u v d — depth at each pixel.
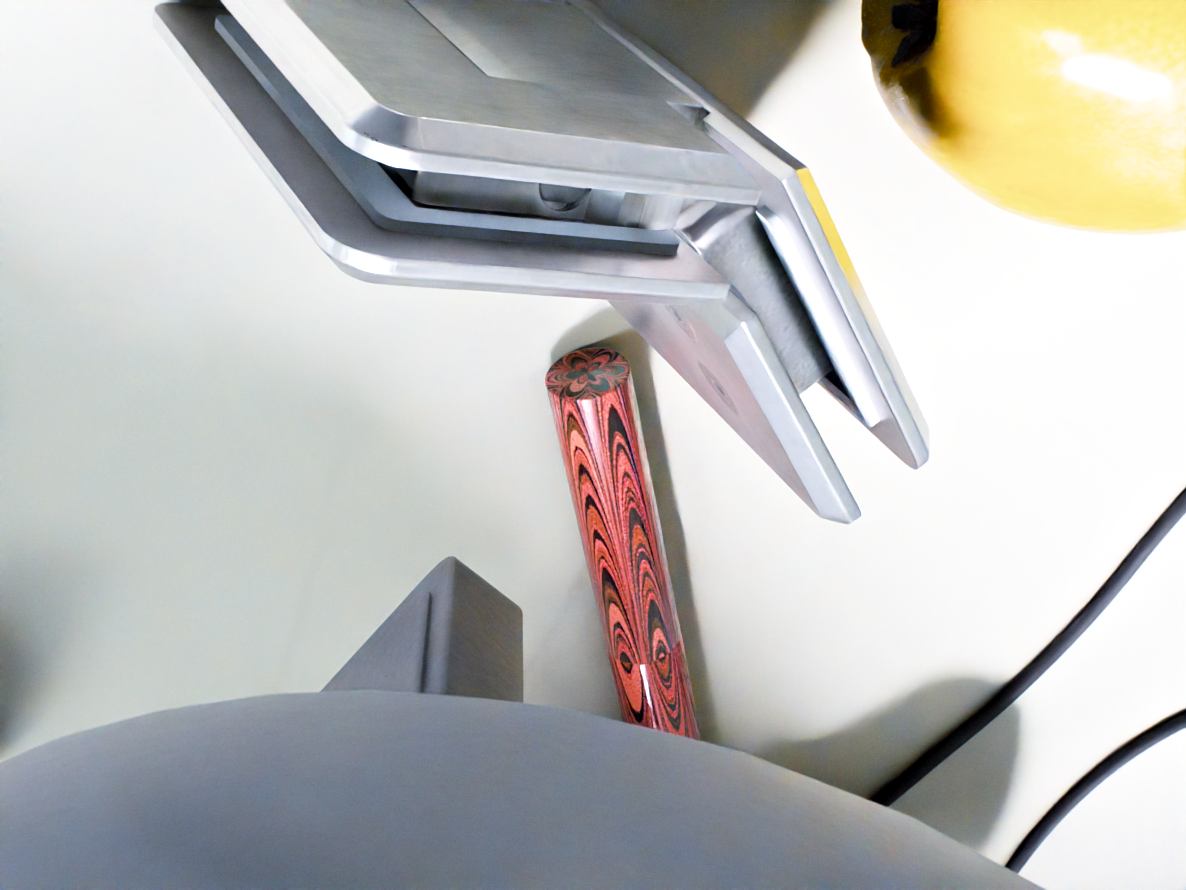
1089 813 0.511
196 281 0.302
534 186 0.232
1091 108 0.280
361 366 0.325
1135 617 0.472
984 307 0.388
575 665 0.389
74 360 0.299
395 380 0.330
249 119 0.238
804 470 0.262
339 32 0.227
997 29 0.278
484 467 0.349
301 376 0.320
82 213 0.287
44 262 0.288
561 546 0.369
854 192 0.355
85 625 0.328
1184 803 0.531
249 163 0.295
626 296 0.229
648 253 0.236
